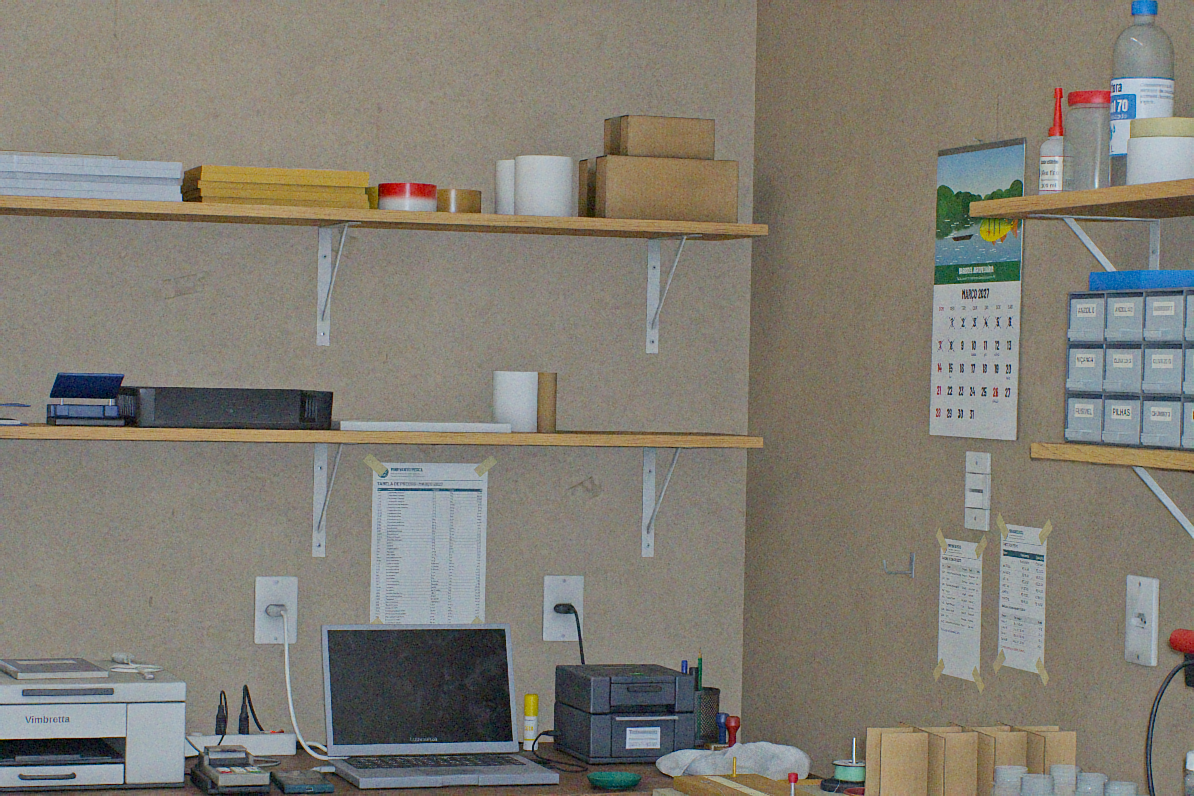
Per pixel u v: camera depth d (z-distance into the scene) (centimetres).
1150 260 389.3
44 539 491.7
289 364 504.4
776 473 517.5
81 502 493.6
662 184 503.3
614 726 491.3
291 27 503.2
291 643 504.6
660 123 504.9
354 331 507.9
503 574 517.4
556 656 520.8
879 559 473.8
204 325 499.5
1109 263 386.3
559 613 520.0
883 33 475.6
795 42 512.2
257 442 502.9
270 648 504.4
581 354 521.1
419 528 512.3
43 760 446.1
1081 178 409.1
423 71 510.8
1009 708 428.0
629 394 524.1
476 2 513.6
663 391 526.2
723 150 528.8
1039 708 418.8
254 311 502.2
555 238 519.1
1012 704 427.1
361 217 481.2
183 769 454.2
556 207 494.0
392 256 509.8
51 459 491.8
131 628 496.7
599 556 523.0
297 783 452.3
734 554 531.2
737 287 530.3
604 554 523.3
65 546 492.9
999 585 431.8
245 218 482.1
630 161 501.3
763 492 523.4
